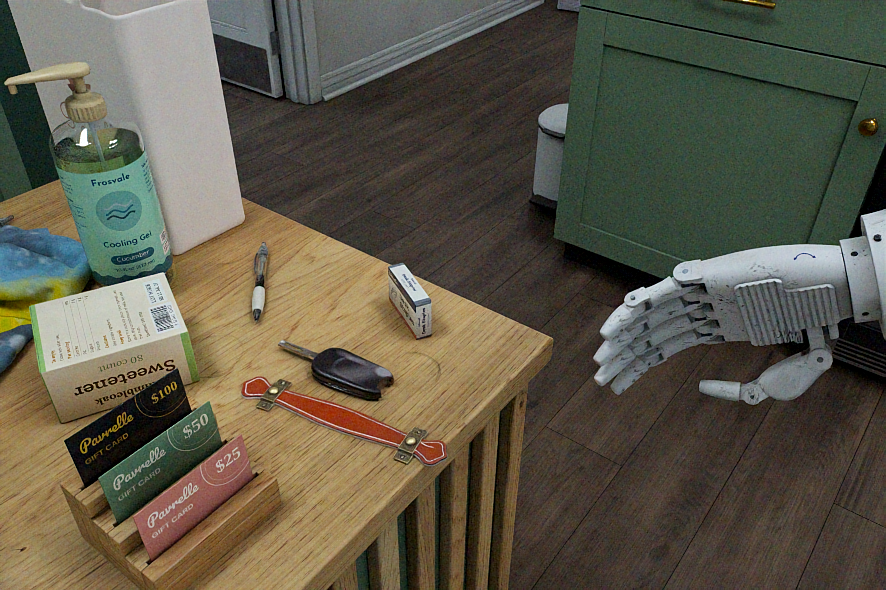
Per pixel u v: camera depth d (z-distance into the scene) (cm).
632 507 150.0
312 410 64.0
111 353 61.6
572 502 150.8
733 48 157.6
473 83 323.1
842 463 159.3
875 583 137.6
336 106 303.3
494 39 367.1
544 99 310.0
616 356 55.0
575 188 197.9
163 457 51.7
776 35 151.5
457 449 63.8
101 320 65.0
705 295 51.4
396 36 331.9
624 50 172.8
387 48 329.8
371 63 324.0
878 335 168.0
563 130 222.7
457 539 75.6
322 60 301.9
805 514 149.1
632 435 165.0
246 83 313.1
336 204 242.5
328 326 73.4
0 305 74.6
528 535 144.7
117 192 68.9
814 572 139.1
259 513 54.9
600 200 195.9
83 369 61.3
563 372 180.7
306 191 249.0
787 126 159.2
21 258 77.1
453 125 289.9
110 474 48.7
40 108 220.6
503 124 290.8
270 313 74.9
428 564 71.9
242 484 54.5
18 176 188.5
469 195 247.5
